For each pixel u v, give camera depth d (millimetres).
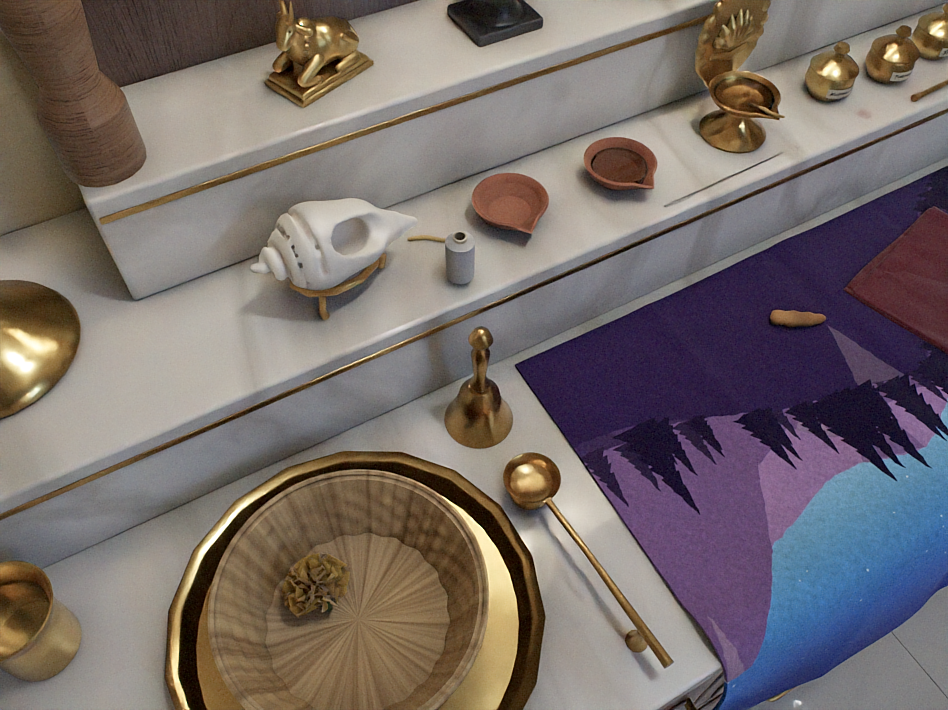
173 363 624
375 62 676
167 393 607
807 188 824
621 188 727
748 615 613
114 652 600
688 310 800
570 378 749
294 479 670
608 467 694
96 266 683
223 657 539
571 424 719
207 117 630
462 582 596
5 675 588
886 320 794
